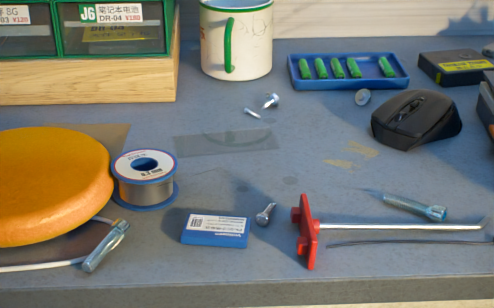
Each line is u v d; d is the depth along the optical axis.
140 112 0.689
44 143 0.571
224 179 0.578
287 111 0.690
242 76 0.748
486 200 0.549
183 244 0.500
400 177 0.580
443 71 0.734
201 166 0.596
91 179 0.524
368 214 0.532
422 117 0.616
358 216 0.530
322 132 0.651
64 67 0.683
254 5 0.782
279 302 0.474
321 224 0.497
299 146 0.627
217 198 0.552
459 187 0.566
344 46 0.848
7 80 0.687
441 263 0.480
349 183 0.572
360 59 0.795
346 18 0.868
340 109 0.694
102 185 0.525
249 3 0.784
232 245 0.493
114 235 0.490
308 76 0.742
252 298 0.471
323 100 0.713
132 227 0.518
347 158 0.608
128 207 0.536
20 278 0.467
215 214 0.533
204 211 0.536
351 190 0.562
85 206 0.508
